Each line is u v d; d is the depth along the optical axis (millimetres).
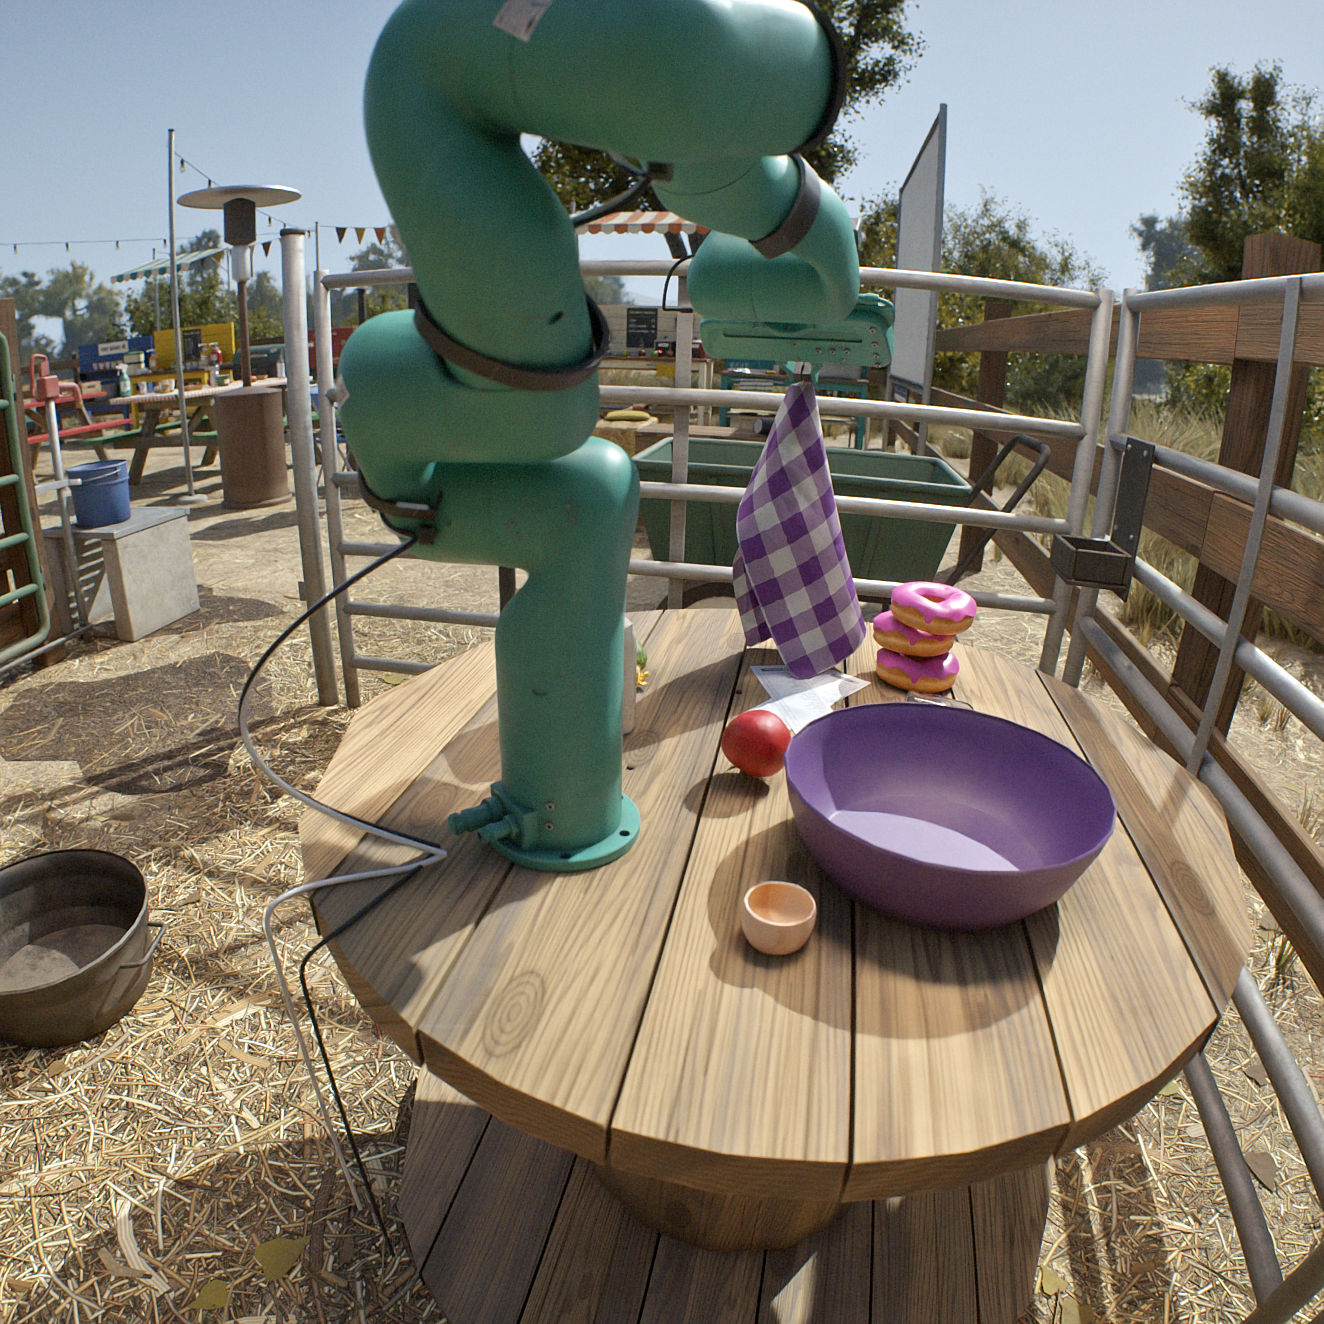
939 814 682
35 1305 661
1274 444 875
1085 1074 414
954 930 536
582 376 424
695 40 266
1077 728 849
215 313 17484
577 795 602
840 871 550
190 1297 734
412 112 313
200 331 9441
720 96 294
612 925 553
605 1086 422
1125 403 1481
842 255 548
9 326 2089
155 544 2769
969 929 533
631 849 638
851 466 2528
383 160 323
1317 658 2876
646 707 882
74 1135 917
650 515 2190
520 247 351
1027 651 2833
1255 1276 613
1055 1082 411
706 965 516
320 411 1954
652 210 24898
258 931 1383
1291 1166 862
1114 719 871
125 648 2668
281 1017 1195
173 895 1453
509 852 615
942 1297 753
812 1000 486
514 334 386
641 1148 397
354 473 2009
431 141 320
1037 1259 783
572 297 393
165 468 6917
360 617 3004
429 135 319
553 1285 784
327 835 638
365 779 724
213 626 2892
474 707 872
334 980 1286
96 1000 1077
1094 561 1374
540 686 566
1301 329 957
